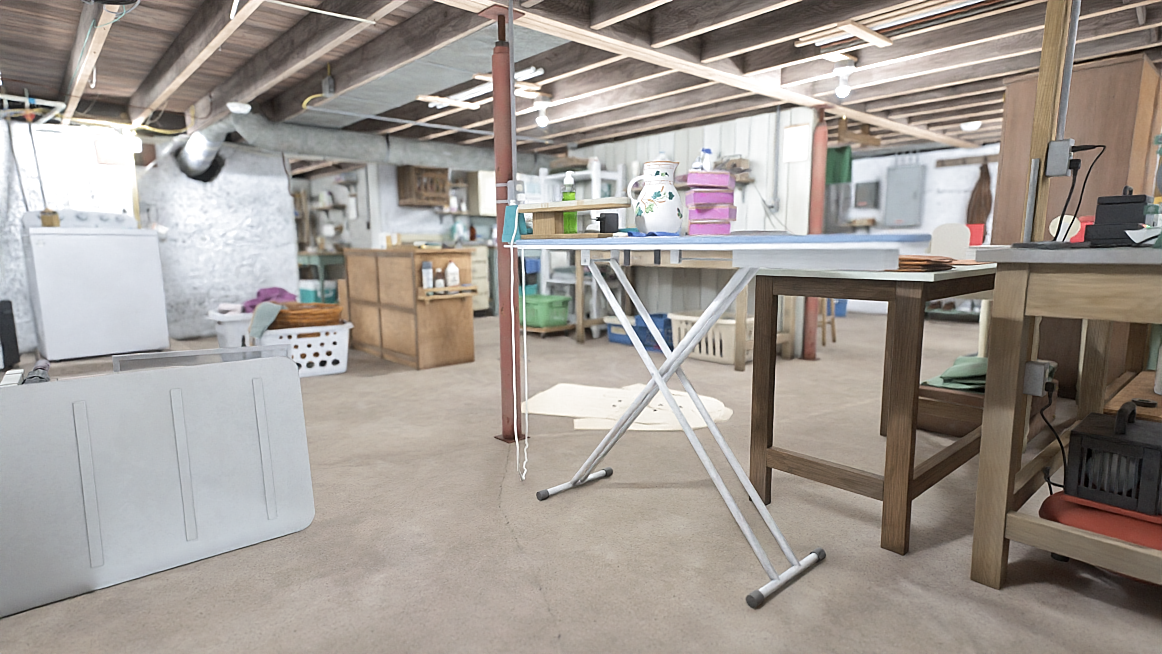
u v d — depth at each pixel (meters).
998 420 1.536
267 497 1.855
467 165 5.918
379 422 3.062
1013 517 1.540
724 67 3.459
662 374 1.828
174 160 5.630
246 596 1.569
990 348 1.532
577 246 1.821
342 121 4.851
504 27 2.543
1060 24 1.789
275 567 1.705
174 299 5.716
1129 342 3.190
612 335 5.414
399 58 3.323
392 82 3.685
